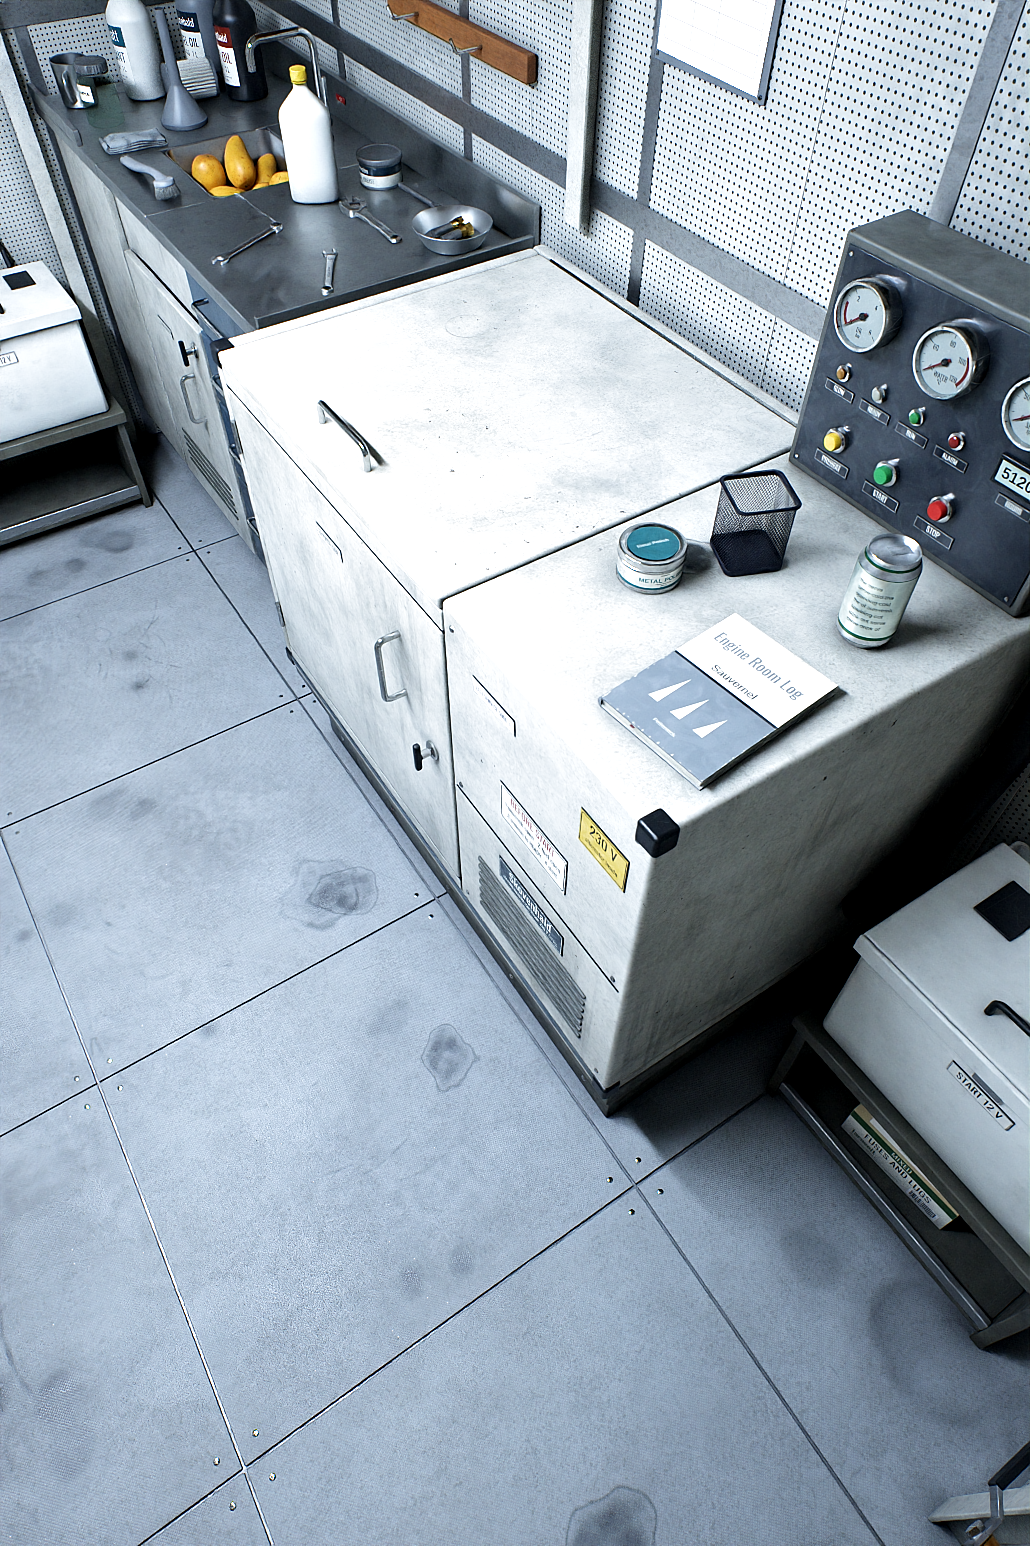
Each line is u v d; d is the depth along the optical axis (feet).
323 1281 5.133
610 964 3.999
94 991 6.172
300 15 7.331
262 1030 5.998
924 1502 4.556
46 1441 4.726
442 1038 5.955
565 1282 5.120
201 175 7.117
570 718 3.464
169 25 7.909
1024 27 3.273
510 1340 4.959
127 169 6.842
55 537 9.013
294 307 5.420
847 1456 4.661
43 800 7.119
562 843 3.873
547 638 3.719
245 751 7.394
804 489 4.290
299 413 4.699
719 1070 5.818
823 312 4.410
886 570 3.378
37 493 9.160
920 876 4.640
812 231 4.296
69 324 7.891
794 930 4.781
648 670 3.536
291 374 4.920
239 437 5.442
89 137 7.199
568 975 4.521
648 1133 5.591
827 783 3.646
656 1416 4.759
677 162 4.791
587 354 5.020
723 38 4.256
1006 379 3.362
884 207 3.959
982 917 4.273
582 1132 5.597
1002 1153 4.114
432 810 5.344
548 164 5.608
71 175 7.986
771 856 3.854
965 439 3.590
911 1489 4.585
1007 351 3.318
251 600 8.458
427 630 4.145
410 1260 5.191
